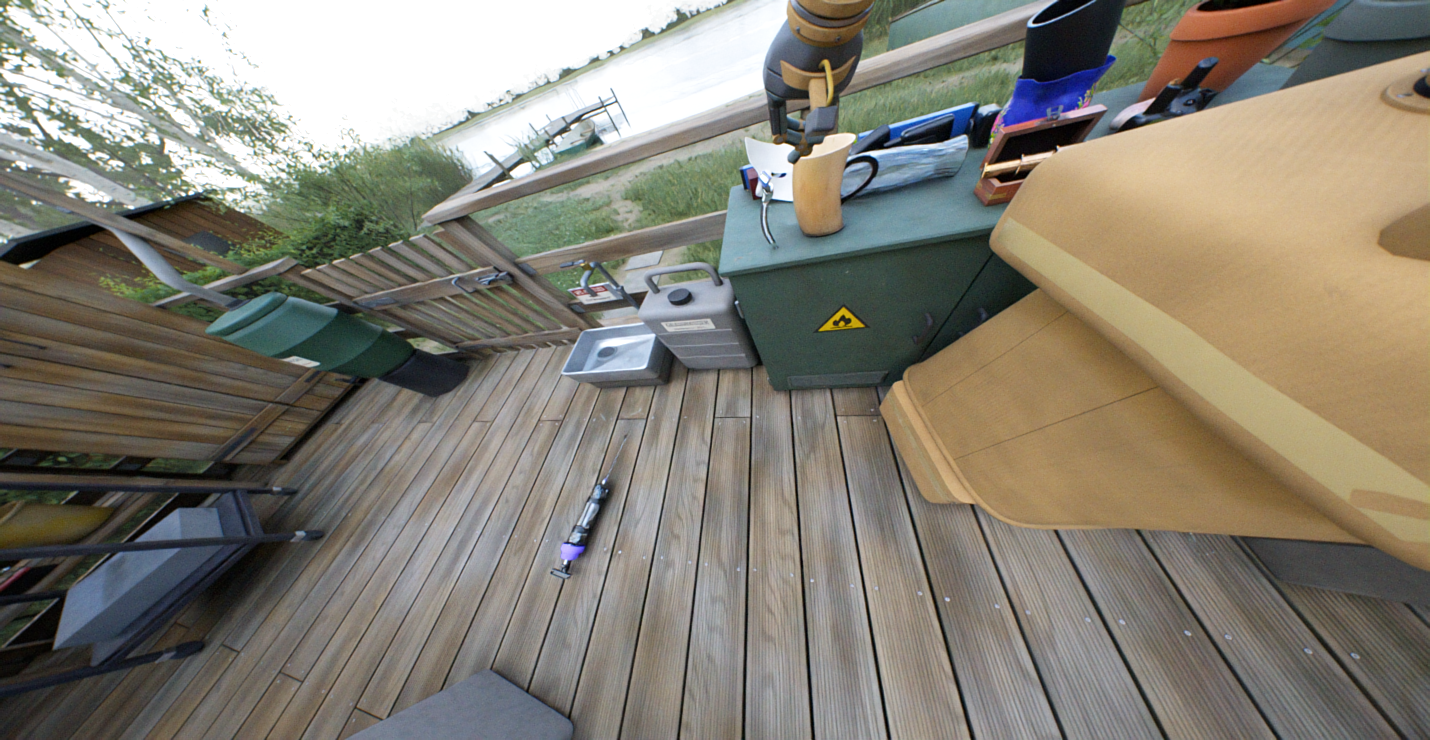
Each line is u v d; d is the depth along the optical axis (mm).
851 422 991
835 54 223
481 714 694
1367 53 291
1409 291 133
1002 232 327
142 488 1231
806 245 501
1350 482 155
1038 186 275
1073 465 387
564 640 840
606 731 705
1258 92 422
